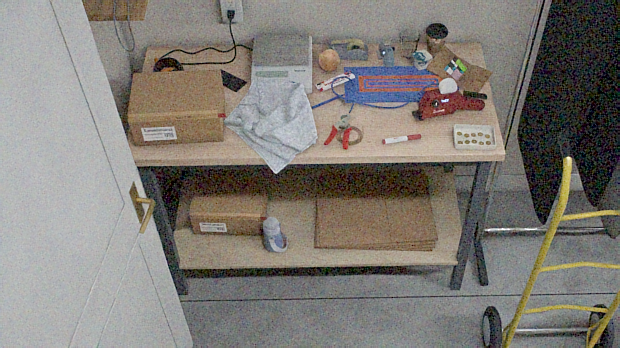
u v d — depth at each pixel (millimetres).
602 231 3379
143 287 2307
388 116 2557
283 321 3075
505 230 3224
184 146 2462
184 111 2374
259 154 2435
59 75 1610
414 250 3034
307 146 2440
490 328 2867
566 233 3371
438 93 2469
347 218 3101
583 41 2257
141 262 2266
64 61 1627
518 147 3289
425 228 3070
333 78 2656
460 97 2491
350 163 2523
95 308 1936
